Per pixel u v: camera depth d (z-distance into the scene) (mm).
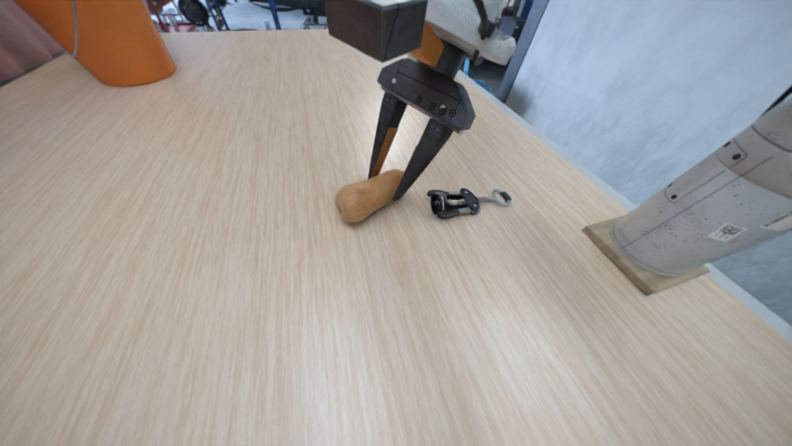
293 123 533
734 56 1042
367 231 343
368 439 200
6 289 269
